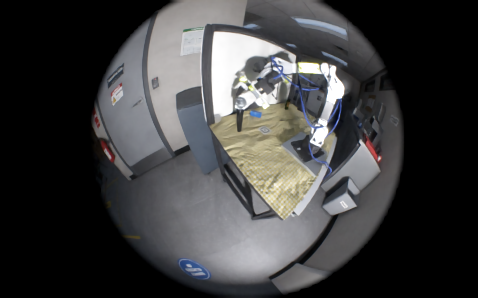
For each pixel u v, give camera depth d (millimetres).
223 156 1023
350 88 1993
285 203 264
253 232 673
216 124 538
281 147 450
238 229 691
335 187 814
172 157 1208
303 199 271
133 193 488
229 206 874
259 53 433
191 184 985
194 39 467
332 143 517
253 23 1122
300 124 629
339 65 1688
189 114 535
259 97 368
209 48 255
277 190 299
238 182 1096
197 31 394
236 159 383
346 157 666
